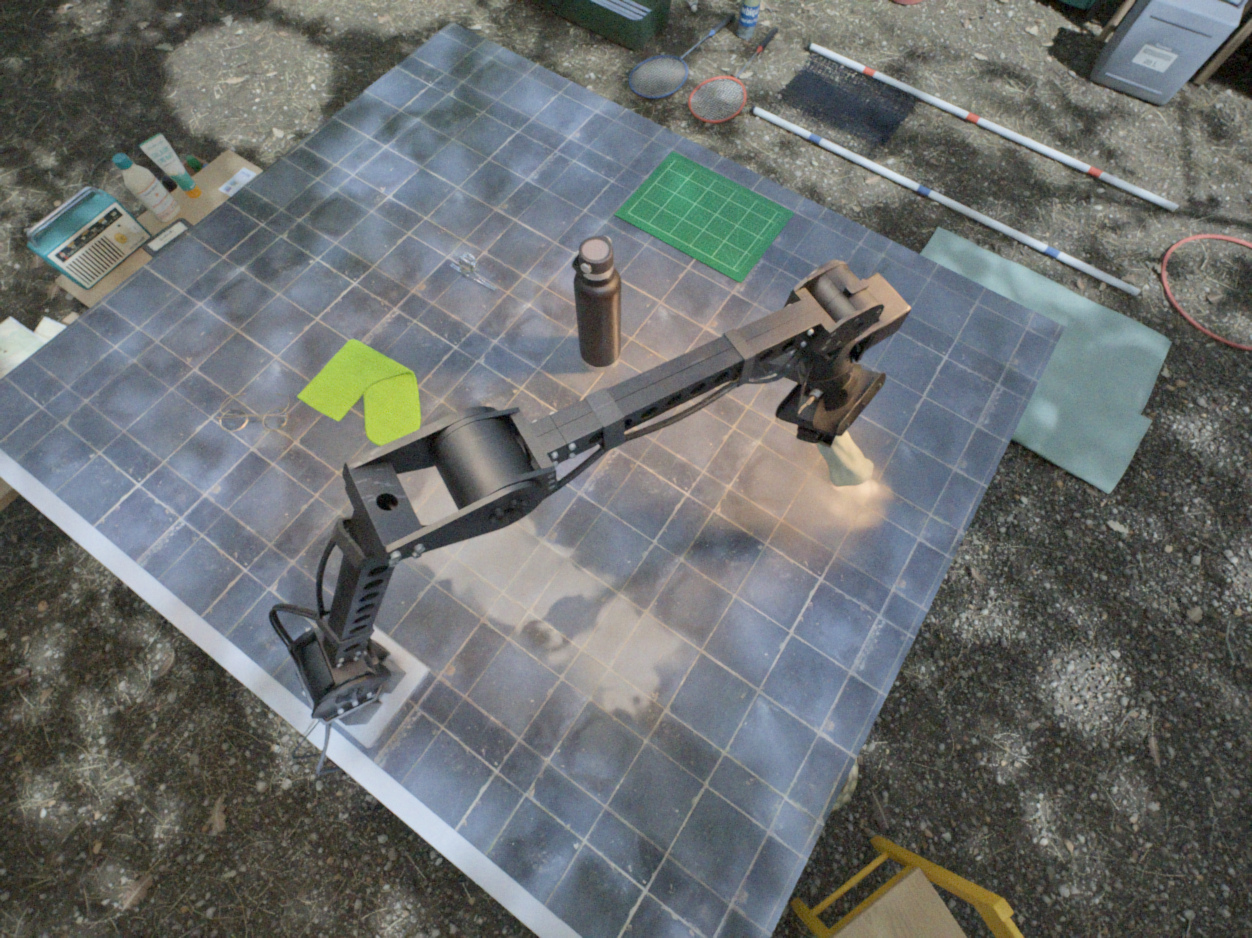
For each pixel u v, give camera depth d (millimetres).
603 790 803
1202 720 1593
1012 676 1629
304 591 894
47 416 993
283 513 939
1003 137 2402
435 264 1127
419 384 1030
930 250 2157
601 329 926
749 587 910
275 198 1179
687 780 810
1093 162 2362
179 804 1476
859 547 937
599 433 524
